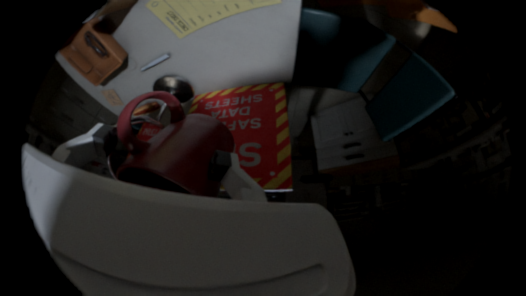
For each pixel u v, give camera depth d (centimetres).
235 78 32.7
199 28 16.0
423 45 33.8
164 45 18.1
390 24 32.2
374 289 105.7
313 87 117.2
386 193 330.3
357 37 30.2
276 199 339.1
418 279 69.5
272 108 31.2
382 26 37.4
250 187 7.7
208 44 20.9
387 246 270.4
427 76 21.0
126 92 29.4
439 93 19.6
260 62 27.6
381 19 31.5
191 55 23.2
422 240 213.4
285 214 6.3
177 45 19.2
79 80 13.0
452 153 78.8
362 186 300.1
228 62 27.0
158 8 7.0
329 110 145.8
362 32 27.0
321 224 6.7
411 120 35.4
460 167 172.4
